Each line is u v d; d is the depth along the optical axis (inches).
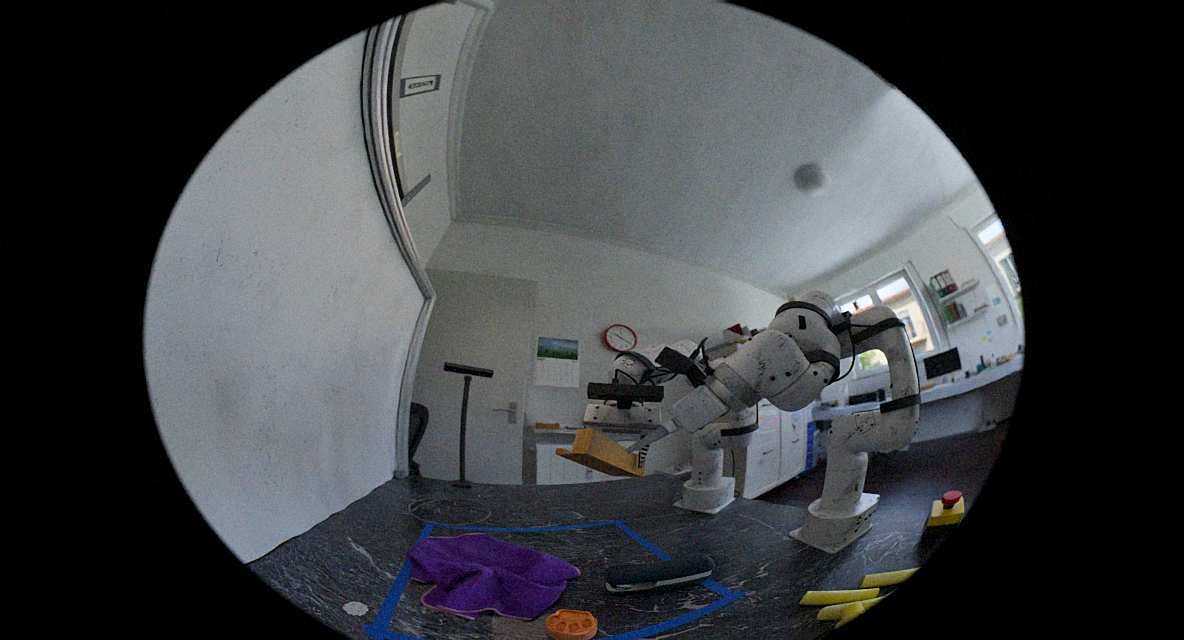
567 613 3.47
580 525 15.45
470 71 16.88
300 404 8.31
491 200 68.29
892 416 5.44
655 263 93.20
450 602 3.03
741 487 46.25
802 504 35.36
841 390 77.42
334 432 11.43
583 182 62.28
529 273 73.78
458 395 49.40
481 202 68.69
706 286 98.00
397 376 24.96
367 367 17.76
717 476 18.43
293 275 7.15
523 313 62.36
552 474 48.92
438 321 54.00
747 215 68.25
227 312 2.76
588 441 10.93
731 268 104.76
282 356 7.07
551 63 18.23
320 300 10.24
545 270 75.97
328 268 10.25
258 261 4.09
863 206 40.92
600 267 83.24
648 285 86.64
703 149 44.11
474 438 46.78
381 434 19.61
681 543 10.86
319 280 9.67
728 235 81.56
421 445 41.85
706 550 9.13
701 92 23.82
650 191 64.61
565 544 11.86
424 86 8.13
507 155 49.71
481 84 22.45
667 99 28.65
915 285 41.73
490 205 70.68
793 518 9.77
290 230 5.52
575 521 16.33
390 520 10.10
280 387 6.67
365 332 17.18
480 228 75.62
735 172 50.10
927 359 33.43
